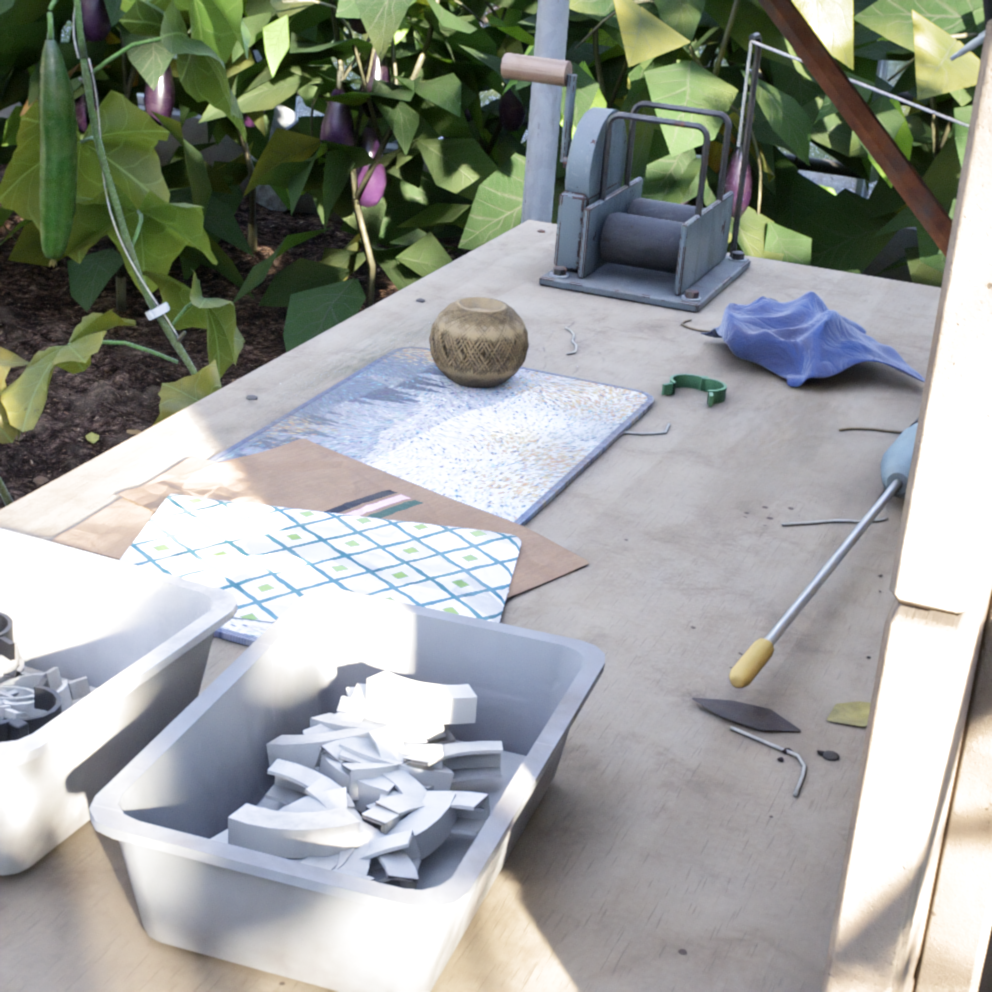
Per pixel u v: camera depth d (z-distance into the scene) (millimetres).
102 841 715
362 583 935
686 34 3060
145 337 3837
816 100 3280
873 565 1022
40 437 3212
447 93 3339
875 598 980
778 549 1034
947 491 416
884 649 440
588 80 3012
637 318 1448
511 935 677
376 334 1360
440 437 1153
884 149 516
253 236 4438
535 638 776
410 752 730
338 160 3503
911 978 523
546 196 1980
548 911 693
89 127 2266
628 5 2901
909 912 463
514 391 1247
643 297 1485
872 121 516
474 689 788
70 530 977
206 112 3592
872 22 3045
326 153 3471
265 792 747
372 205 3726
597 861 727
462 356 1223
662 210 1566
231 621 892
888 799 452
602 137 1509
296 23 3829
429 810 693
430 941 611
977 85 386
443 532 1002
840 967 474
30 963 642
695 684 873
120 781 647
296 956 630
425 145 3548
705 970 665
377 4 3173
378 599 800
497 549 988
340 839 659
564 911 693
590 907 697
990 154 387
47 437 3203
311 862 652
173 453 1107
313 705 796
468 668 787
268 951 633
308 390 1232
